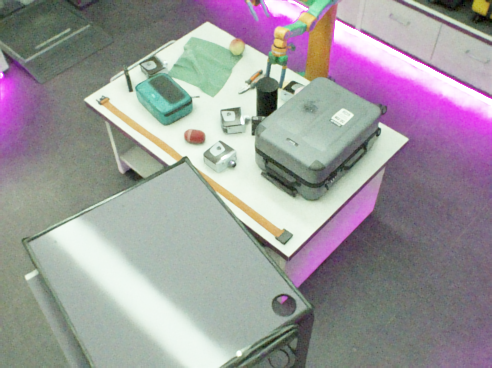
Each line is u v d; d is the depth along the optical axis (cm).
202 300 152.9
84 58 378.6
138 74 284.5
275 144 225.9
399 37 357.8
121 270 158.9
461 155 323.4
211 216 170.1
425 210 299.8
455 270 277.3
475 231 291.3
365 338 256.2
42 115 346.3
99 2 419.0
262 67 287.0
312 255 260.0
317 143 224.6
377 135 253.4
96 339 146.4
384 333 257.6
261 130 230.0
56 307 161.9
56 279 157.4
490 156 322.7
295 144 224.7
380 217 297.2
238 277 157.2
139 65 288.8
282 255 221.1
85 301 153.1
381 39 368.8
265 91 259.2
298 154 221.8
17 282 275.3
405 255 282.8
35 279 167.6
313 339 256.1
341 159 227.7
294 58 377.5
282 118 233.3
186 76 283.1
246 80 277.6
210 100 272.4
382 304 266.5
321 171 218.9
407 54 361.2
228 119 256.6
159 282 156.5
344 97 241.3
